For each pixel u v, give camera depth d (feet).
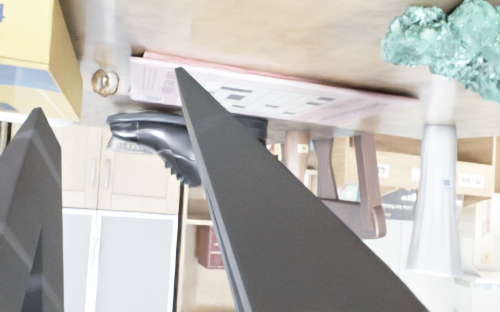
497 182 9.844
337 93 1.445
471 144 10.122
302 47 1.112
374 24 0.916
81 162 7.151
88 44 1.270
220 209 0.213
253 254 0.194
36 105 1.293
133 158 7.424
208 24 1.010
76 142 7.130
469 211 10.608
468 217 10.623
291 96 1.563
